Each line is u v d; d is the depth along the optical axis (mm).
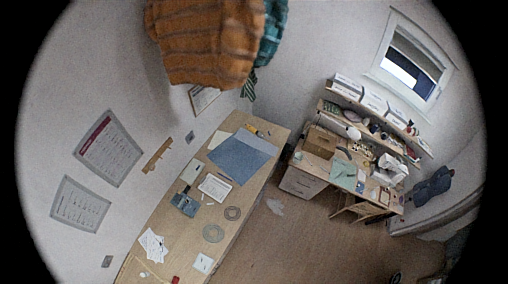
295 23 894
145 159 732
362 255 1375
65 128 229
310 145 1341
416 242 1199
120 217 620
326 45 929
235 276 1343
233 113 1484
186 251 795
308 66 1177
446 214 464
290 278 1321
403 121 823
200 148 1249
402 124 849
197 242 840
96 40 202
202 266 744
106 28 207
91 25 137
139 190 748
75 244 251
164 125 782
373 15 479
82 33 124
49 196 152
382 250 1343
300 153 1343
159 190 941
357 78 997
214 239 858
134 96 514
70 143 268
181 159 1072
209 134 1305
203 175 1116
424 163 988
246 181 1101
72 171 293
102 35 212
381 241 1436
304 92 1422
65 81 163
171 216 923
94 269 333
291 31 973
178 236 848
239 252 1526
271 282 1299
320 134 1373
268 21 371
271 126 1401
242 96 1481
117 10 189
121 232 633
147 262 692
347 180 1266
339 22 703
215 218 944
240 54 330
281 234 1660
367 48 738
